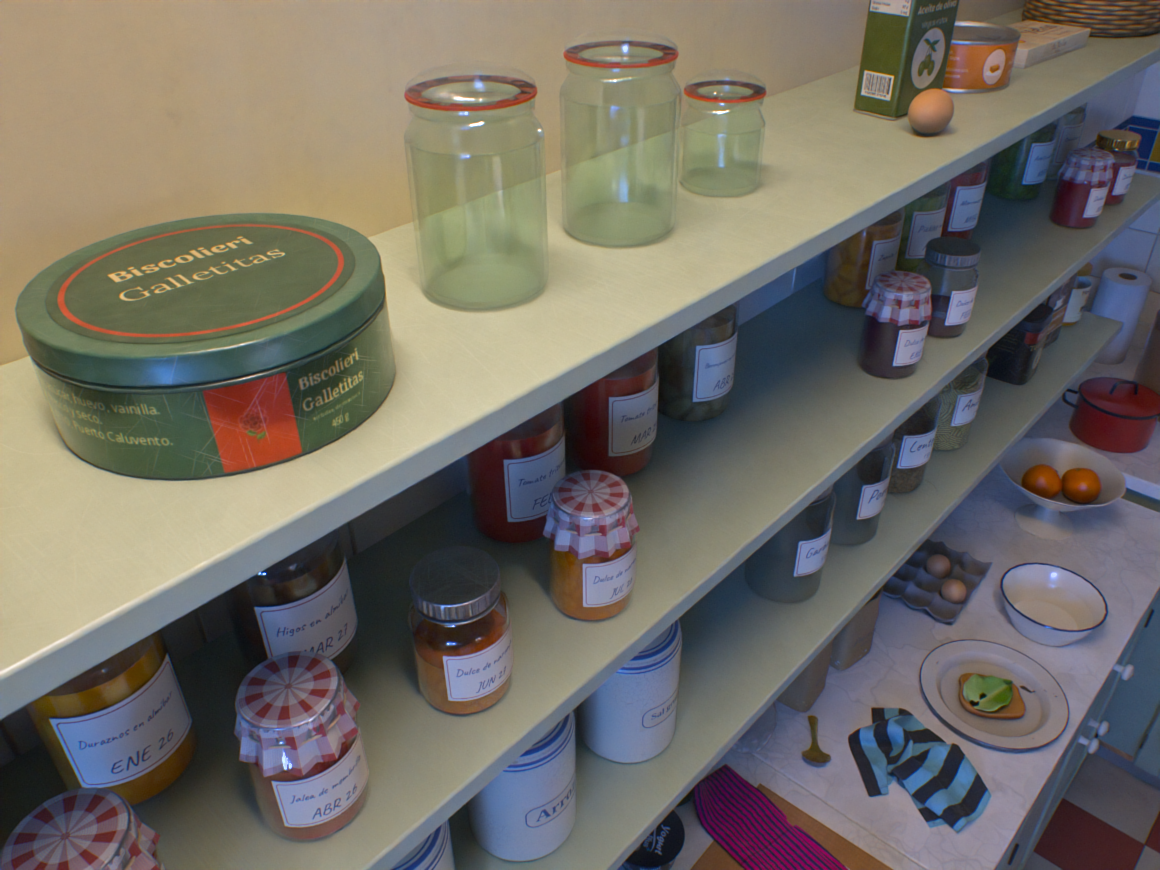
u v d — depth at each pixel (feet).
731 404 3.564
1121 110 7.379
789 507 3.042
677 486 3.136
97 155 1.910
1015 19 4.895
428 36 2.393
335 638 2.352
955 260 3.798
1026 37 4.135
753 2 3.355
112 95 1.889
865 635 5.359
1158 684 7.363
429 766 2.226
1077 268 4.690
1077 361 5.743
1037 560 6.194
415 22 2.349
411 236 2.476
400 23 2.318
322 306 1.587
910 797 4.715
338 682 1.967
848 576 4.157
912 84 3.317
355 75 2.279
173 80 1.966
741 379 3.720
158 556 1.418
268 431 1.572
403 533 2.944
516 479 2.731
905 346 3.607
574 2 2.719
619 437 3.058
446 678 2.254
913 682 5.341
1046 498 6.217
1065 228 5.012
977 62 3.584
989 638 5.618
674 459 3.267
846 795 4.735
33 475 1.595
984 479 6.942
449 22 2.424
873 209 2.671
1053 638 5.446
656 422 3.168
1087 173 4.848
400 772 2.213
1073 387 7.772
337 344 1.598
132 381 1.470
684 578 2.762
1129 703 7.606
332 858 2.033
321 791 1.972
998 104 3.514
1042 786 4.779
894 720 4.924
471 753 2.256
